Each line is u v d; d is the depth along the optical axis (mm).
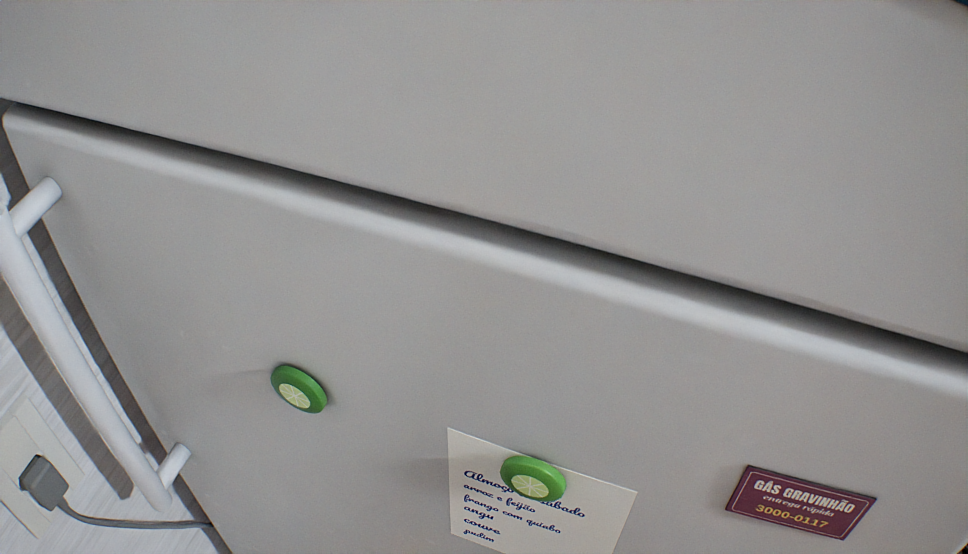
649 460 367
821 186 231
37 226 513
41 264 526
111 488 662
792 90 214
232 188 355
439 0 243
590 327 319
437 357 377
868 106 206
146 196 390
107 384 633
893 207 223
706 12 209
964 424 268
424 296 349
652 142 248
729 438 332
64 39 331
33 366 537
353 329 391
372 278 356
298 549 700
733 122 230
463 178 292
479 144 278
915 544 333
